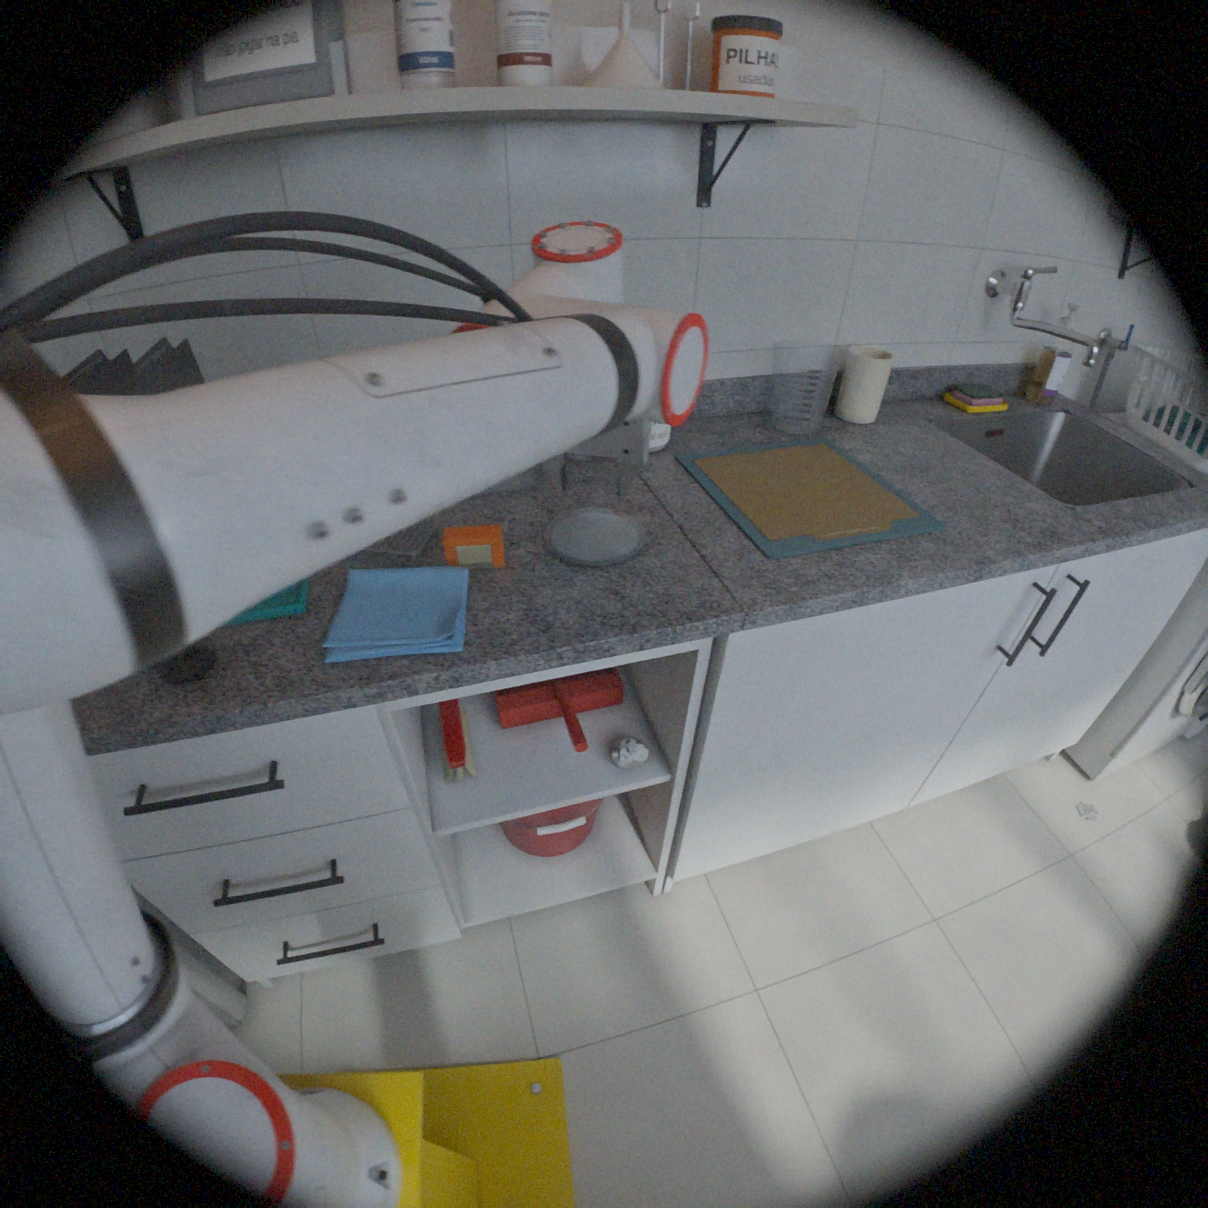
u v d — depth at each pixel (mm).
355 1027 1066
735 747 924
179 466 152
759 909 1249
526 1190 850
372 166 762
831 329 1107
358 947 957
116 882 310
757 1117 941
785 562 760
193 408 164
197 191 717
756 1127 928
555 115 714
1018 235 1063
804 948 1179
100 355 611
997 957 1129
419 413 220
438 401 229
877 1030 1043
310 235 796
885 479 940
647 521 842
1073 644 1054
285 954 942
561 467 710
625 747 987
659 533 817
